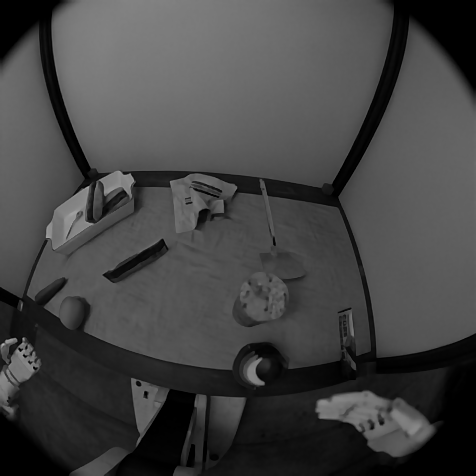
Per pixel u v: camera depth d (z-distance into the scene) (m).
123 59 0.270
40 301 0.285
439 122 0.110
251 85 0.373
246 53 0.289
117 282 0.392
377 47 0.140
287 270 0.386
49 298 0.323
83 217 0.502
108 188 0.577
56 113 0.327
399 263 0.302
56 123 0.358
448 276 0.137
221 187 0.536
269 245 0.486
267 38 0.241
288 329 0.356
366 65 0.215
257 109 0.437
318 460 0.346
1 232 0.209
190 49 0.280
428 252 0.207
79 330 0.299
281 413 0.682
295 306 0.389
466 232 0.094
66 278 0.372
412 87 0.142
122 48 0.235
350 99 0.335
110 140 0.525
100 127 0.468
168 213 0.533
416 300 0.219
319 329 0.353
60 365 0.644
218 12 0.178
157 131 0.513
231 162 0.618
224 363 0.309
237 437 0.578
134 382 0.511
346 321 0.322
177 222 0.512
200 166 0.643
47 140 0.347
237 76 0.353
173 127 0.503
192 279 0.417
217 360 0.312
